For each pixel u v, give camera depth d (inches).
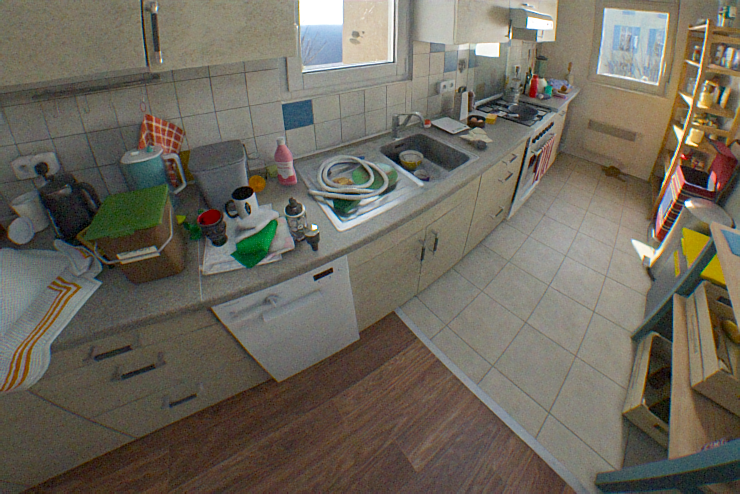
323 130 48.10
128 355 10.96
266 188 35.30
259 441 15.10
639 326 24.77
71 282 10.78
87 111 21.43
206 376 16.49
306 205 32.58
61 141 18.87
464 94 65.48
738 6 39.63
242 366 19.89
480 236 56.68
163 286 15.35
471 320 38.70
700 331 12.82
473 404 21.97
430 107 66.78
